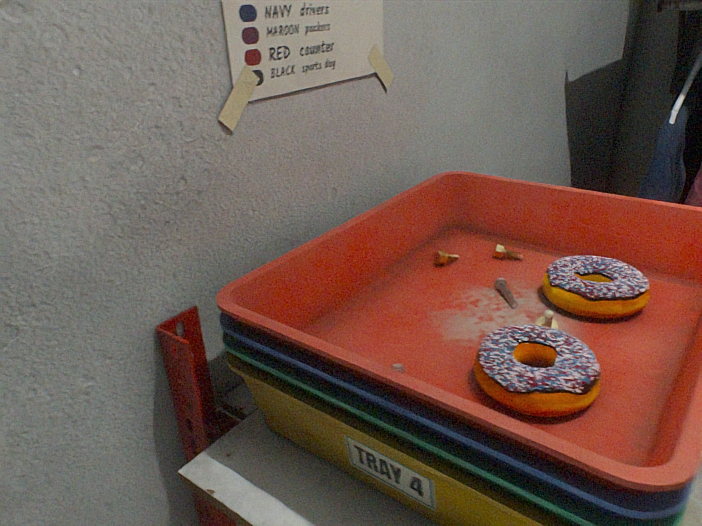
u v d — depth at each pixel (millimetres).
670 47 1392
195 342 464
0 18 302
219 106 430
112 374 411
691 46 1346
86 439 407
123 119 370
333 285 518
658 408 391
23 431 367
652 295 531
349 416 367
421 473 348
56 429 386
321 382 372
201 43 404
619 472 253
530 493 286
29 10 312
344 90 547
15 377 354
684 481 249
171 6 378
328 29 504
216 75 421
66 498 406
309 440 424
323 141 540
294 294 478
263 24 443
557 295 502
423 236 638
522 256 607
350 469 408
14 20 307
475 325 493
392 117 627
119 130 369
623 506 257
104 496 433
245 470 426
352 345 473
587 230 594
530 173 1050
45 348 365
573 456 262
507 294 527
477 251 633
